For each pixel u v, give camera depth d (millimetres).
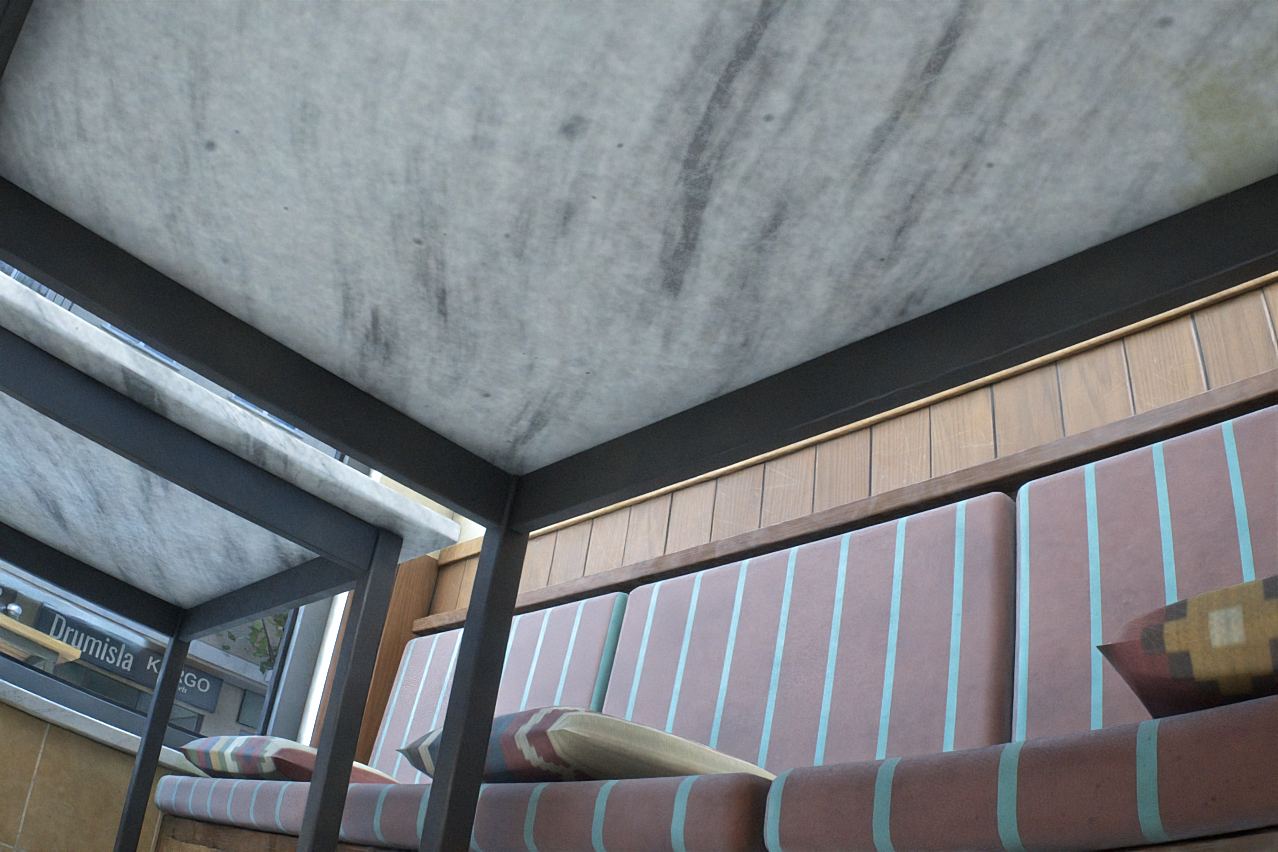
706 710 1251
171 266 702
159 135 578
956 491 1165
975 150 505
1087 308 532
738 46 474
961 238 566
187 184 618
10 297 780
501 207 605
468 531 2119
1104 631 901
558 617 1607
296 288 708
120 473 1072
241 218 644
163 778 1475
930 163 520
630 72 499
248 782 1224
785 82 489
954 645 1031
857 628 1147
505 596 861
